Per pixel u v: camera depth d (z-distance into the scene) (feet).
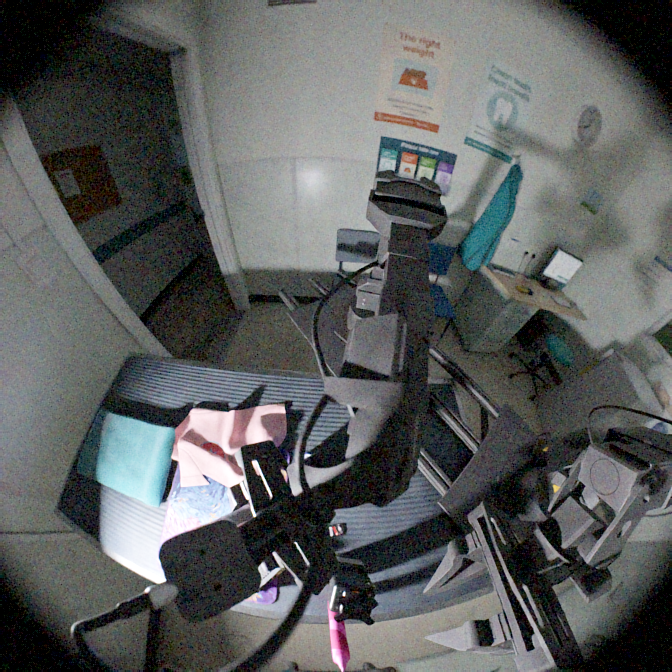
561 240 3.496
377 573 0.772
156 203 4.911
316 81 1.937
